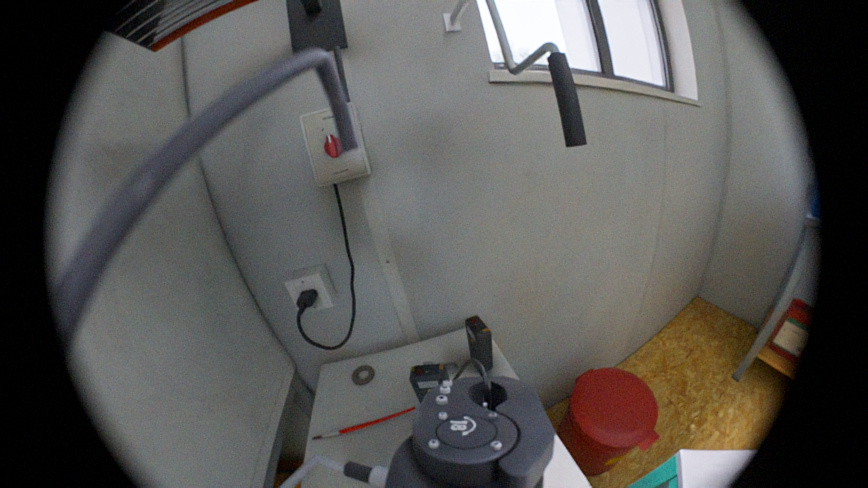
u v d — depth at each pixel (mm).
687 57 491
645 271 709
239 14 232
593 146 477
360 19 296
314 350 477
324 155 315
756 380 404
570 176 486
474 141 414
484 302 537
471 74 371
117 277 123
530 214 491
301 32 278
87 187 92
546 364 706
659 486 138
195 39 221
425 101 372
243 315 346
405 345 526
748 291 680
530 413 83
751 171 592
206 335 242
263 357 360
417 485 54
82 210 86
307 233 396
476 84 379
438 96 374
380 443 277
